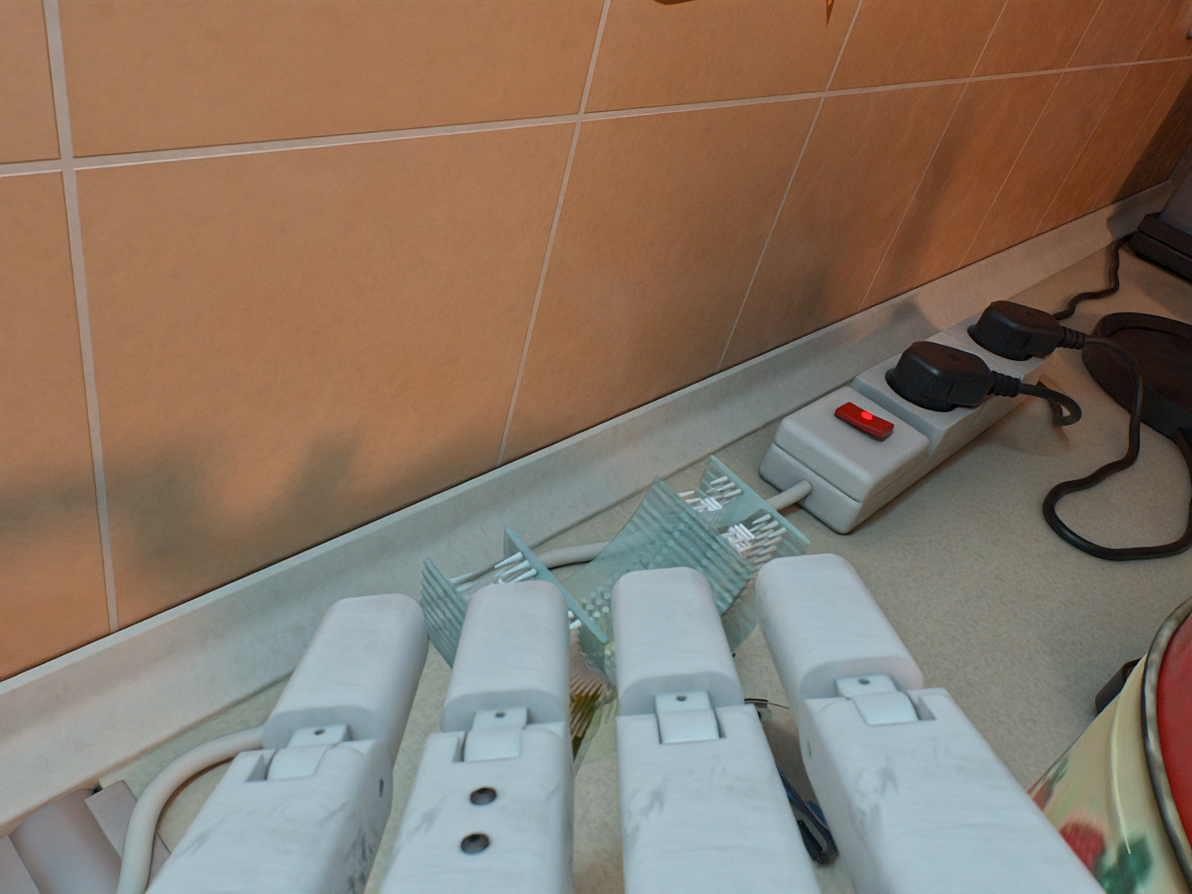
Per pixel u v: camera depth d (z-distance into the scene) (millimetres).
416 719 309
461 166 269
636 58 297
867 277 563
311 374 274
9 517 229
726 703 103
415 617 125
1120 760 156
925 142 507
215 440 262
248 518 290
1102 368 651
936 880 68
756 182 399
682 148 344
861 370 577
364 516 334
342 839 83
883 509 471
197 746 276
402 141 249
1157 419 615
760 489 459
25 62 175
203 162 211
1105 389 646
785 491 441
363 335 280
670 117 328
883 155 477
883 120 454
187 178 211
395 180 255
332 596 327
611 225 340
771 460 456
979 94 523
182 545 277
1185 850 130
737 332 474
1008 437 563
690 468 458
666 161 342
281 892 73
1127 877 142
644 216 352
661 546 190
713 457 201
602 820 297
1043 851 70
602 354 389
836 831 87
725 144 364
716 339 460
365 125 237
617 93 300
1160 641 166
